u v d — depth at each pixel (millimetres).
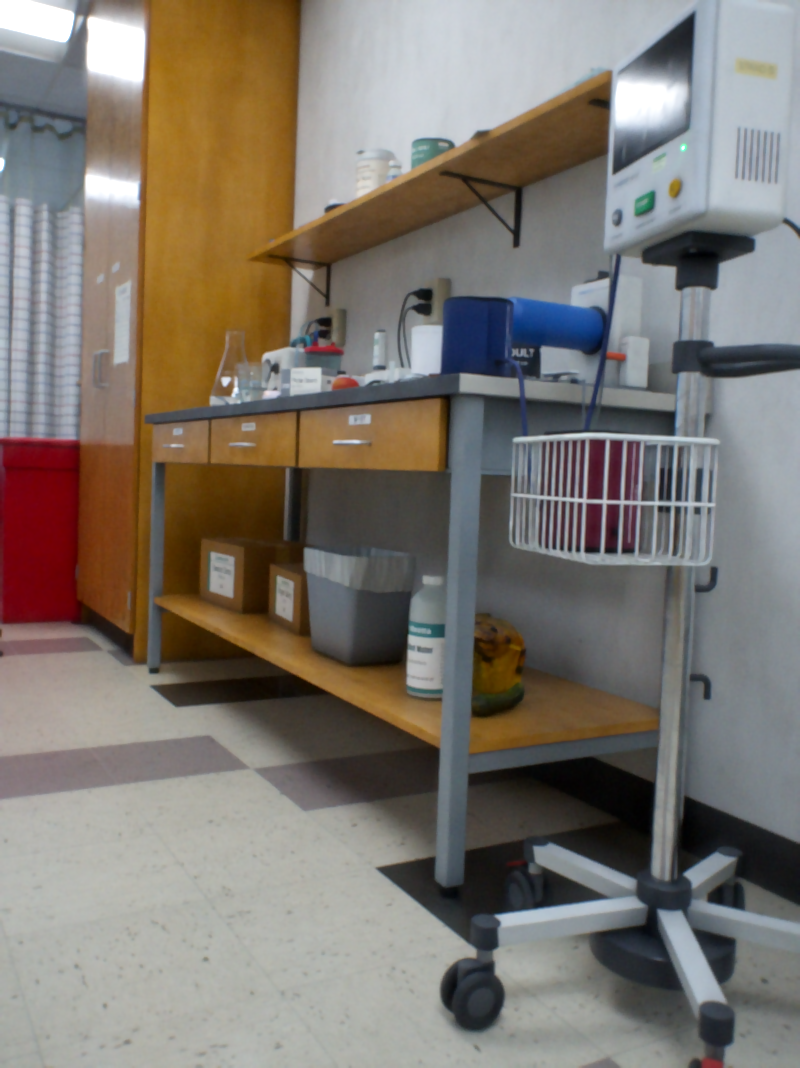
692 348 1234
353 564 2119
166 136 3289
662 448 1794
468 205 2483
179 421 2913
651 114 1216
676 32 1163
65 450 4099
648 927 1272
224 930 1446
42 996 1250
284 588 2662
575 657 2131
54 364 5673
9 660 3315
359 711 2796
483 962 1222
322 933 1448
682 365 1241
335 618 2193
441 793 1587
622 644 2001
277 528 3580
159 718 2635
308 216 3425
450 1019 1233
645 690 1941
